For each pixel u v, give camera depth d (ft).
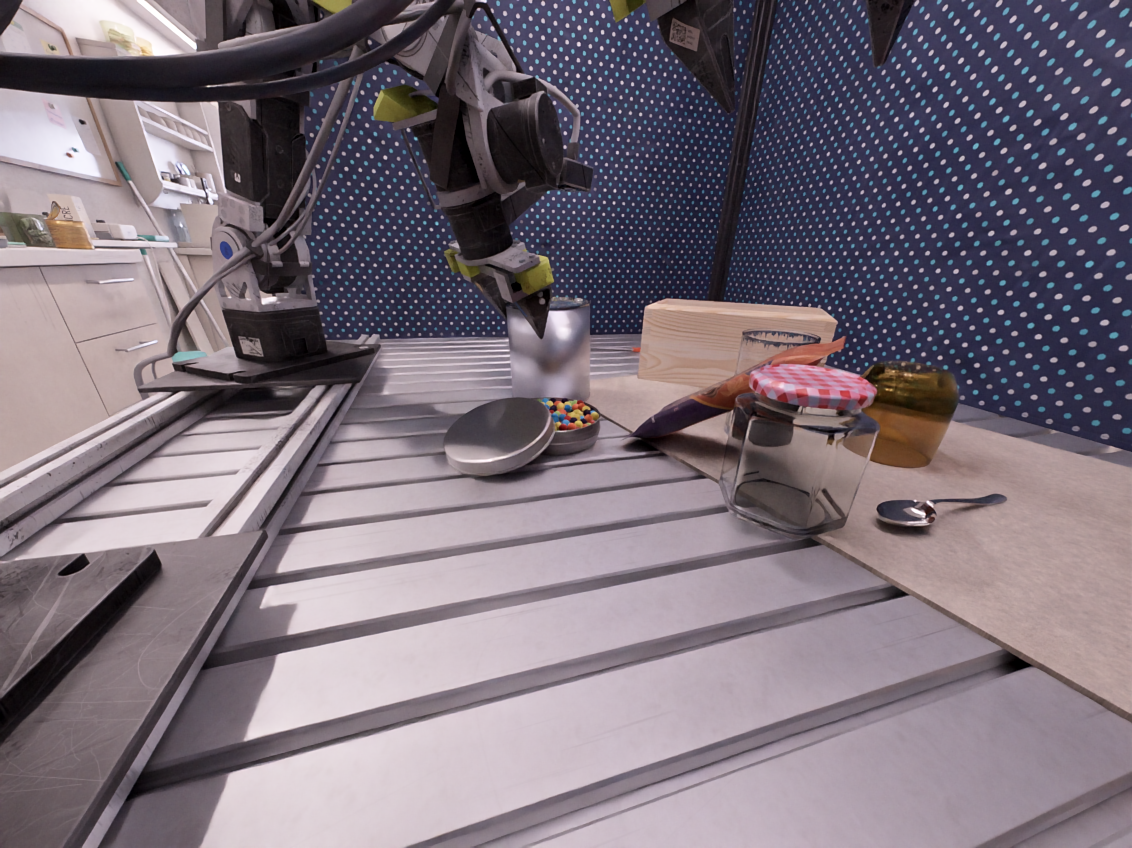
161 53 9.133
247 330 1.586
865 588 0.791
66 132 6.517
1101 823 0.503
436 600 0.731
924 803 0.480
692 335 1.888
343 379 1.547
